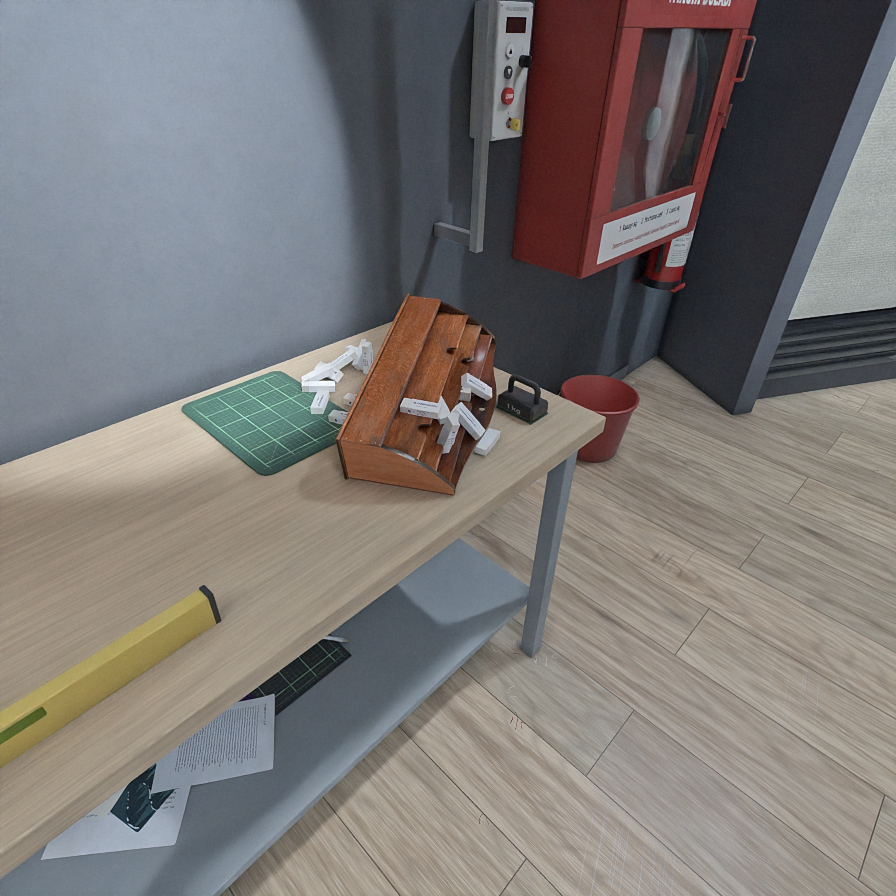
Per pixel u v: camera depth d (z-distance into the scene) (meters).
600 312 2.335
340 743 1.143
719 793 1.281
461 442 0.970
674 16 1.421
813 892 1.145
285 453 0.998
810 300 3.004
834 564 1.839
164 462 0.975
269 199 1.130
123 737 0.605
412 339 1.052
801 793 1.288
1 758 0.575
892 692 1.491
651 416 2.515
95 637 0.700
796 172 2.073
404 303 1.126
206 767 1.100
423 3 1.196
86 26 0.835
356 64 1.145
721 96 1.769
